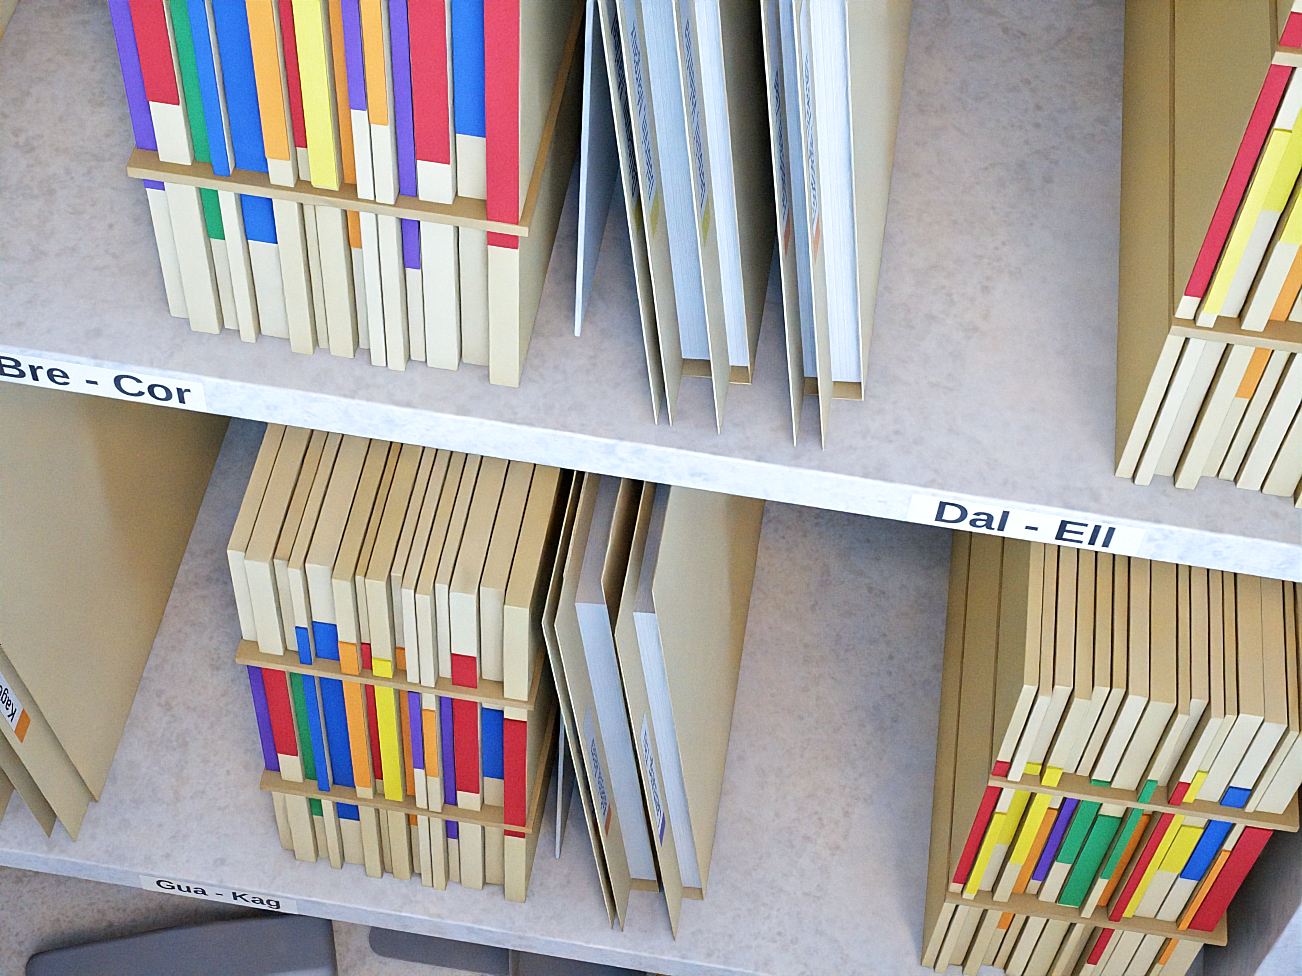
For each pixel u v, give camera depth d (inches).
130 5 22.31
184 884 37.71
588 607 31.22
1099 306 27.54
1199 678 30.14
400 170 23.74
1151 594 30.91
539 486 31.40
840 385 26.50
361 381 26.18
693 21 22.00
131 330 26.45
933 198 28.50
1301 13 20.12
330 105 23.01
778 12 21.83
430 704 32.62
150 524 39.86
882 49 25.99
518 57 21.91
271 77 22.69
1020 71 30.02
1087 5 30.90
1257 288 23.05
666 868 35.86
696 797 35.99
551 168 26.11
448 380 26.26
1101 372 26.90
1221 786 31.42
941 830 37.20
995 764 31.61
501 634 31.27
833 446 25.99
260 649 32.34
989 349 27.02
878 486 25.77
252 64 22.85
